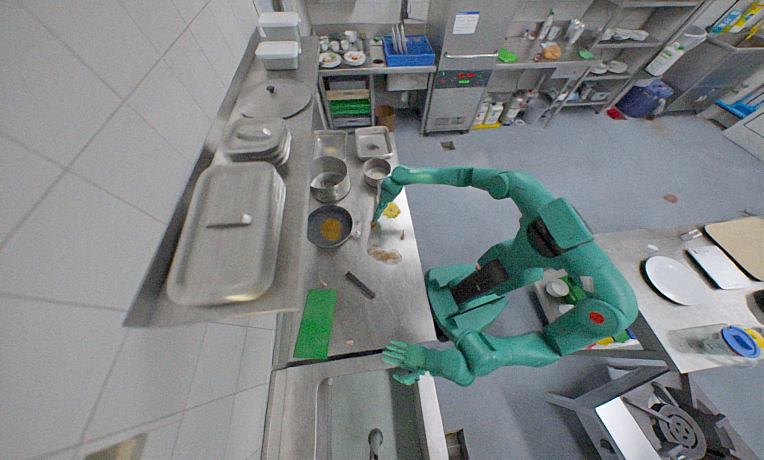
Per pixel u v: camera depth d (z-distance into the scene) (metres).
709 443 1.256
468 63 2.218
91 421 0.312
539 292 1.740
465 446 1.440
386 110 2.895
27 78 0.284
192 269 0.408
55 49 0.314
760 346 0.897
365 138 1.635
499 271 0.971
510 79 3.173
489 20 1.932
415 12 2.387
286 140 0.626
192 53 0.579
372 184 1.371
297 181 0.577
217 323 0.571
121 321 0.360
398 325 0.988
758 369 1.698
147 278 0.403
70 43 0.331
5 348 0.247
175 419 0.433
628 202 2.515
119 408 0.345
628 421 1.162
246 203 0.472
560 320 0.648
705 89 3.042
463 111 2.708
